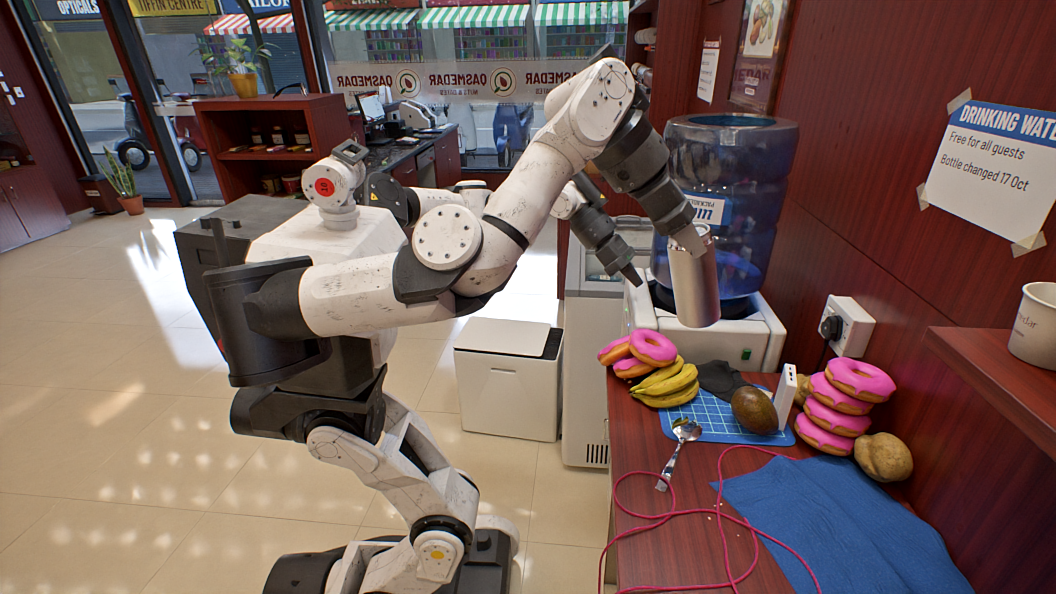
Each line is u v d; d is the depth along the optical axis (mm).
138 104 4840
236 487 1894
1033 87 565
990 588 599
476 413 2070
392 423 1068
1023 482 560
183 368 2618
